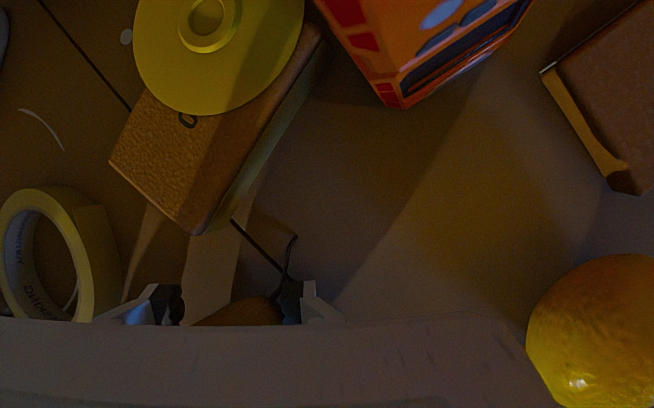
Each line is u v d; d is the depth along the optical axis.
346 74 0.171
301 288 0.162
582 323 0.108
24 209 0.191
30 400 0.082
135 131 0.166
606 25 0.126
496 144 0.159
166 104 0.159
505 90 0.157
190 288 0.196
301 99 0.171
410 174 0.168
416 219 0.169
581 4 0.146
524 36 0.153
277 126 0.167
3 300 0.229
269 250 0.184
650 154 0.121
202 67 0.154
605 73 0.123
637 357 0.093
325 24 0.171
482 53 0.143
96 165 0.205
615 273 0.110
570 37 0.148
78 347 0.104
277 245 0.183
